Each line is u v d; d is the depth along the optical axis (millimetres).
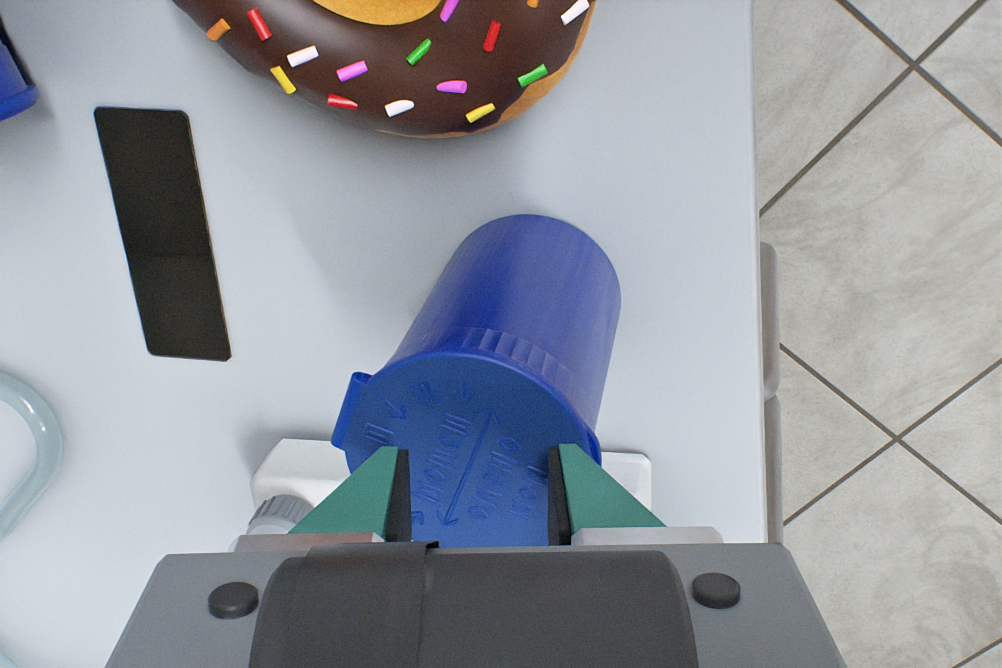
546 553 124
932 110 1141
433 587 115
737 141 271
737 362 302
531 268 263
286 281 315
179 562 150
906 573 1437
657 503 331
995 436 1315
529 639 109
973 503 1368
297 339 324
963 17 1093
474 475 237
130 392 345
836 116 1161
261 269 314
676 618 111
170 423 349
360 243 304
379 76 241
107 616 399
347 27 240
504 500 239
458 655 108
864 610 1480
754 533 330
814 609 141
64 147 306
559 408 224
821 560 1451
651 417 316
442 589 115
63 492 372
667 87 268
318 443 334
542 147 281
